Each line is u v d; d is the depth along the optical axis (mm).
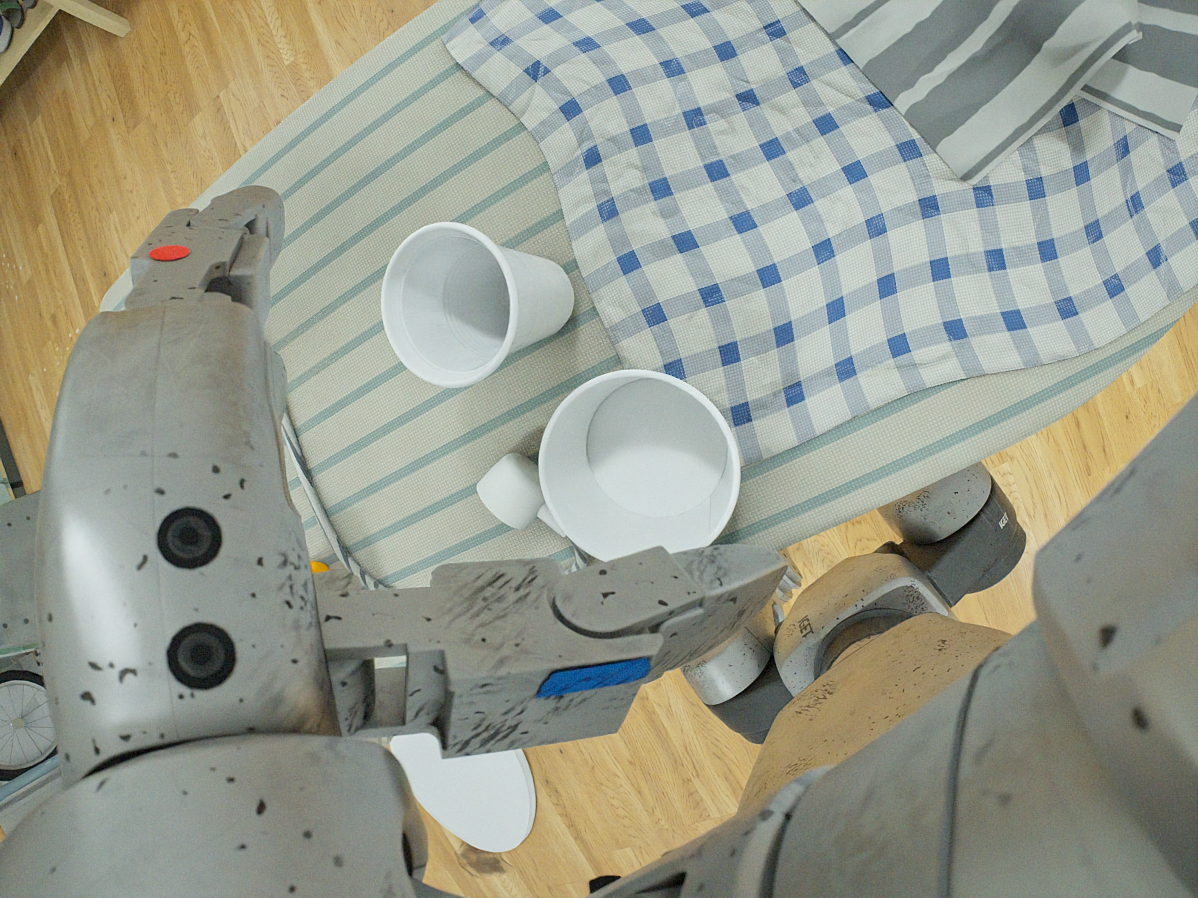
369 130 356
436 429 373
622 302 333
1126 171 255
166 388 83
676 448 330
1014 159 271
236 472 80
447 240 269
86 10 1305
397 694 109
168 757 54
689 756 1313
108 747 58
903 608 425
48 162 1585
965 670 255
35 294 1668
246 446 84
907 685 277
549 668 95
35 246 1644
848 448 316
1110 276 266
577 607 106
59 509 67
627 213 325
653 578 116
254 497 81
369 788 62
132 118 1468
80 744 58
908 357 300
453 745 102
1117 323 268
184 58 1396
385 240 364
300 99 1322
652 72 310
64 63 1520
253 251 132
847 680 329
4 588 334
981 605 1114
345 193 366
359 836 56
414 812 67
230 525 76
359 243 368
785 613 1216
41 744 1857
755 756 1275
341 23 1270
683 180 316
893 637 338
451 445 372
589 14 313
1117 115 251
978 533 450
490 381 360
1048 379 284
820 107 293
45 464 72
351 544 401
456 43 330
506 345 256
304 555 88
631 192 323
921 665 285
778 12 289
